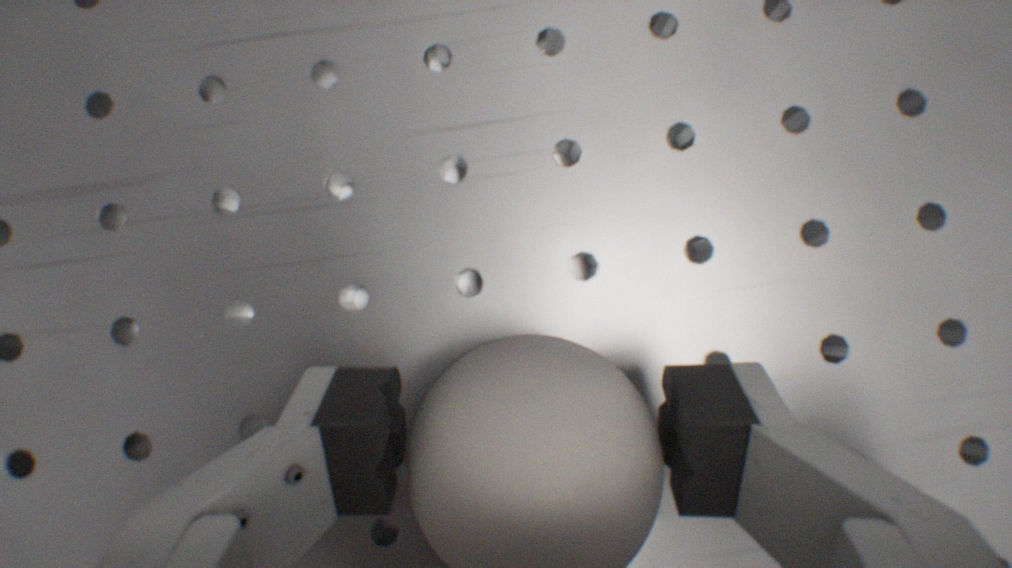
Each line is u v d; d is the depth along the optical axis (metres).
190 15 0.141
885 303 0.136
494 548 0.080
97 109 0.144
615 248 0.137
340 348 0.136
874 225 0.136
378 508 0.096
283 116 0.139
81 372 0.137
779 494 0.083
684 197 0.137
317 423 0.089
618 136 0.138
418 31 0.140
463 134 0.139
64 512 0.135
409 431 0.135
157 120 0.139
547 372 0.090
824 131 0.138
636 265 0.137
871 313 0.135
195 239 0.138
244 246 0.138
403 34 0.140
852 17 0.139
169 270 0.138
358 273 0.137
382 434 0.092
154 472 0.136
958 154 0.137
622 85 0.139
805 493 0.079
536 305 0.136
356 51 0.140
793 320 0.136
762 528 0.088
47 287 0.138
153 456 0.136
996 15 0.138
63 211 0.139
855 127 0.138
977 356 0.135
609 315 0.136
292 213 0.138
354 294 0.149
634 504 0.084
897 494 0.072
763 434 0.083
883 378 0.135
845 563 0.067
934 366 0.135
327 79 0.149
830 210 0.137
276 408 0.136
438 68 0.152
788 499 0.082
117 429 0.136
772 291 0.136
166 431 0.136
